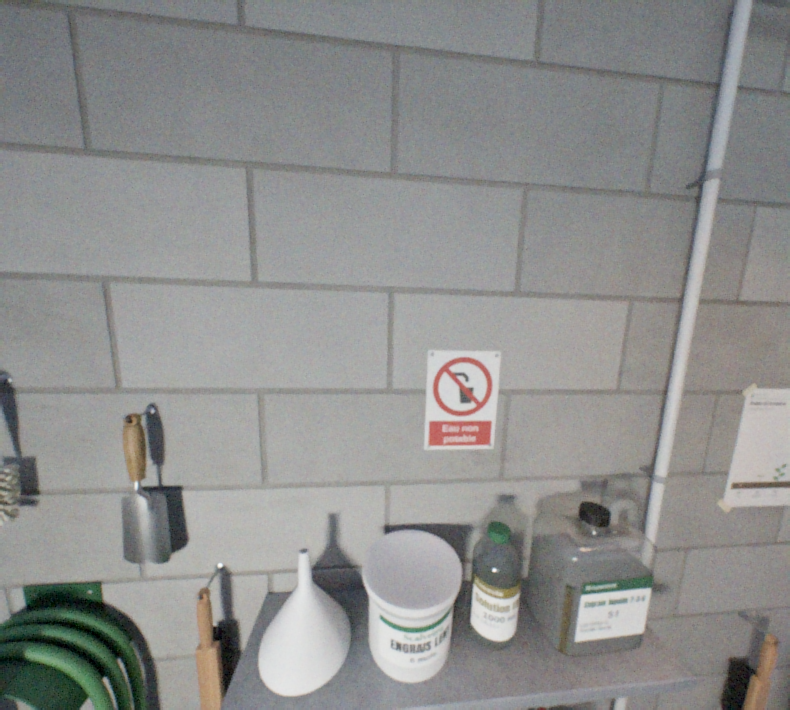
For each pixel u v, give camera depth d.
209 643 0.565
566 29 0.519
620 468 0.674
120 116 0.476
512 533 0.674
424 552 0.563
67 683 0.505
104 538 0.584
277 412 0.577
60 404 0.536
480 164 0.541
